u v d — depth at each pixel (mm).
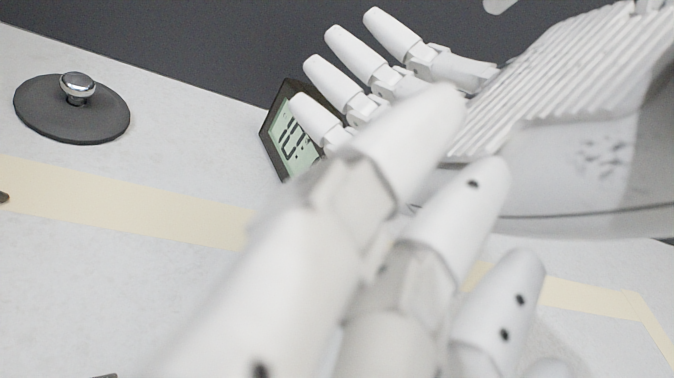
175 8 316
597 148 84
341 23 343
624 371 398
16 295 198
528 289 84
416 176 66
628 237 90
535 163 95
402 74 195
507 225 109
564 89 100
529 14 360
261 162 343
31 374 181
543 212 97
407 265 65
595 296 465
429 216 76
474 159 105
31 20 308
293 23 338
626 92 84
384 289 63
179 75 357
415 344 56
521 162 98
